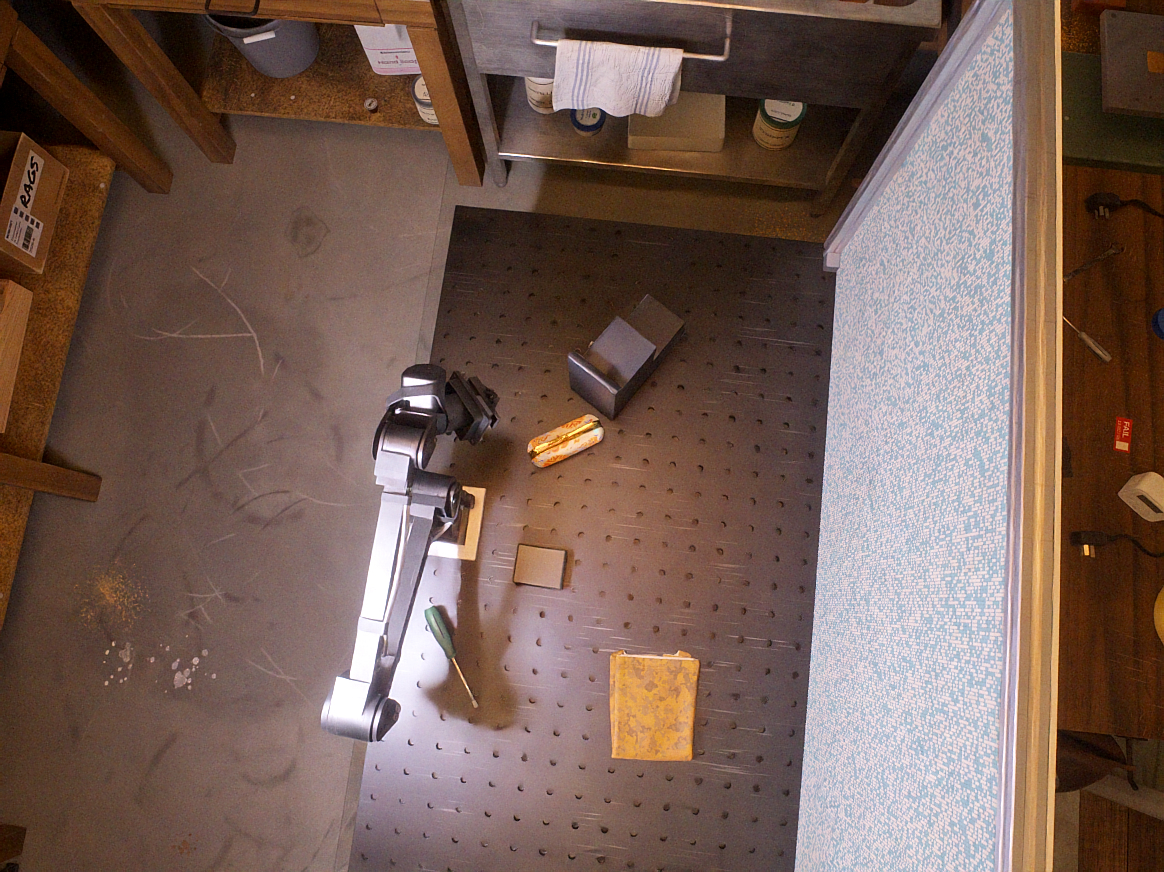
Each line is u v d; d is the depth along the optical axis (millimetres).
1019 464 764
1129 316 1487
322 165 2580
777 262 1707
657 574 1588
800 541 1593
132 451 2413
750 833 1491
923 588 1040
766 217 2505
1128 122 1525
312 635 2294
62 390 2456
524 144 2355
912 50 1722
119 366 2466
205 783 2222
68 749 2249
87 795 2223
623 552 1598
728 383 1659
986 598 864
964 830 846
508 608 1582
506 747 1532
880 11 1625
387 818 1512
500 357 1682
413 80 2418
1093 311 1490
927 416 1097
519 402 1662
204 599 2322
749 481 1618
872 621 1222
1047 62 840
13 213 2192
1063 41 1601
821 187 2317
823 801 1355
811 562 1584
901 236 1294
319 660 2280
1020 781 704
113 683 2281
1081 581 1396
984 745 827
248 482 2385
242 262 2522
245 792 2215
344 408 2421
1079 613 1385
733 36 1728
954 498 977
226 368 2456
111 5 1866
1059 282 792
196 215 2558
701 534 1600
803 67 1797
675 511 1611
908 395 1181
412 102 2403
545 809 1508
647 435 1654
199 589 2327
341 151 2588
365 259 2513
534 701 1558
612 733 1525
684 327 1684
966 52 1064
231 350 2466
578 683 1551
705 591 1579
